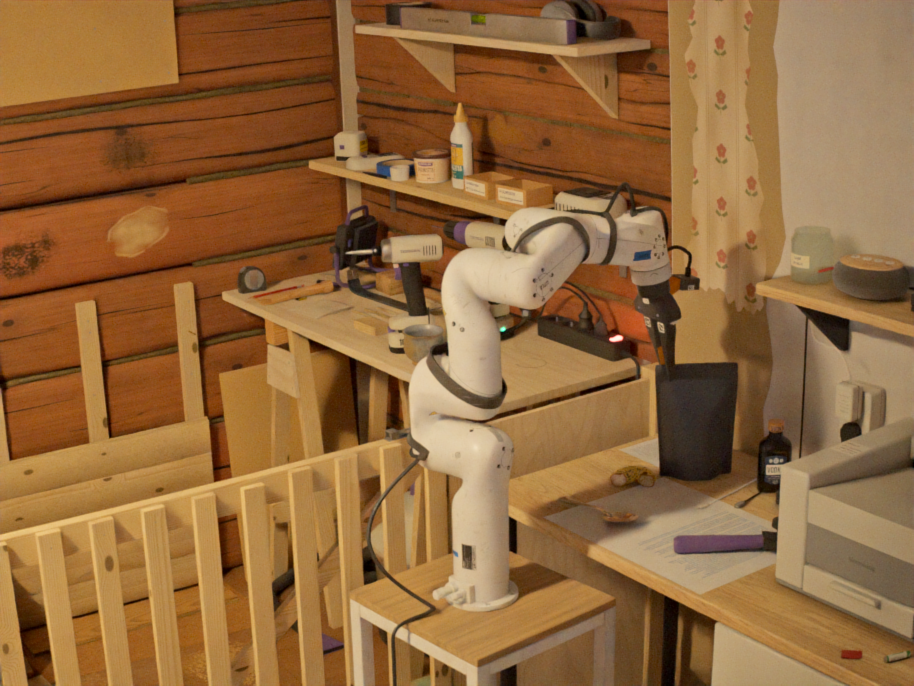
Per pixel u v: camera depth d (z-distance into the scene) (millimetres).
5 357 3863
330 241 4312
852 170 2649
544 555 3107
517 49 3206
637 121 3212
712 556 2532
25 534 2515
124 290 4006
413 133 3985
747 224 2910
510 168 3640
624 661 3289
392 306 3828
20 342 3878
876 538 2192
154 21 3901
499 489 2499
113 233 3957
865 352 2685
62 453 3947
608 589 3220
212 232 4100
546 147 3503
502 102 3626
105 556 2580
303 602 2801
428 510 2912
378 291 3983
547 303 3599
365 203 4250
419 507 3451
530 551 3085
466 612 2528
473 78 3712
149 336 4059
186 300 4070
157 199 4009
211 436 4206
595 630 2552
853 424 2668
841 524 2255
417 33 3525
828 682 2144
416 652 3608
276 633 2803
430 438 2537
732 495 2780
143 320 4041
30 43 3745
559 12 3180
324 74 4209
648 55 3155
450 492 2932
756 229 2890
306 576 2795
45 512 3948
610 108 3244
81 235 3914
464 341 2441
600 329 3344
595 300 3441
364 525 2861
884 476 2382
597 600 2532
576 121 3402
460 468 2500
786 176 2798
